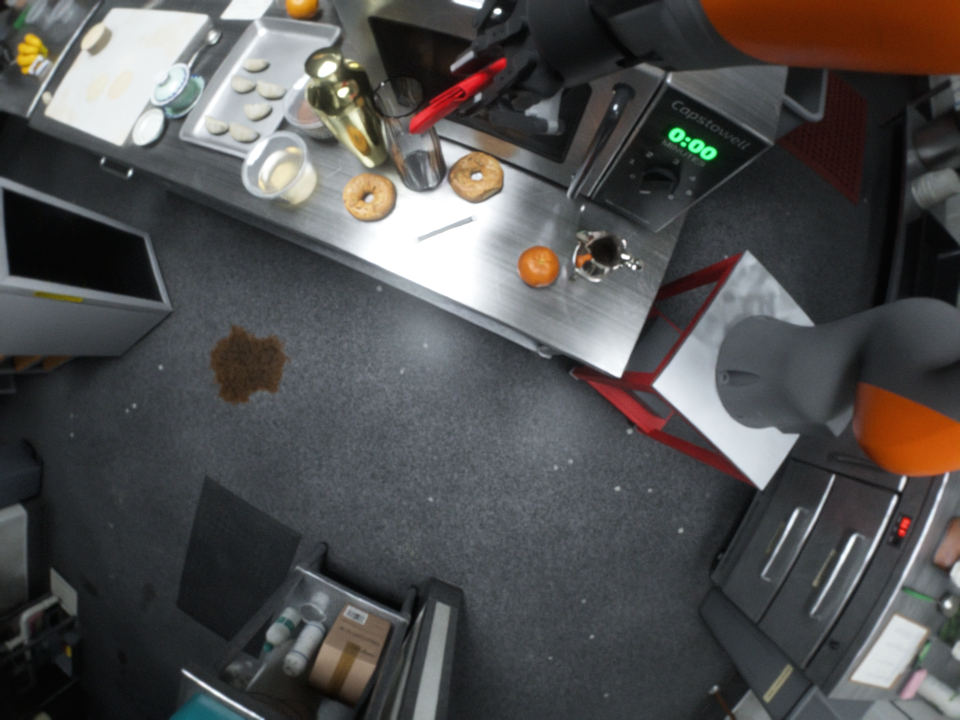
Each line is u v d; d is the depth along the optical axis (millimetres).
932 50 57
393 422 1503
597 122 387
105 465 1537
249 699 645
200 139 594
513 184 592
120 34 593
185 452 1524
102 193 1526
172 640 1540
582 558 1494
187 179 603
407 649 1225
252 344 1511
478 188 565
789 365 515
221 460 1520
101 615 1552
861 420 361
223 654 748
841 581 759
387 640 1260
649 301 589
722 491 1480
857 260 1455
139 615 1544
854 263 1456
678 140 347
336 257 1241
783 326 582
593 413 1489
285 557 1512
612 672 1496
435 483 1502
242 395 1514
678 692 1490
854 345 412
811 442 1126
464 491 1500
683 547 1485
